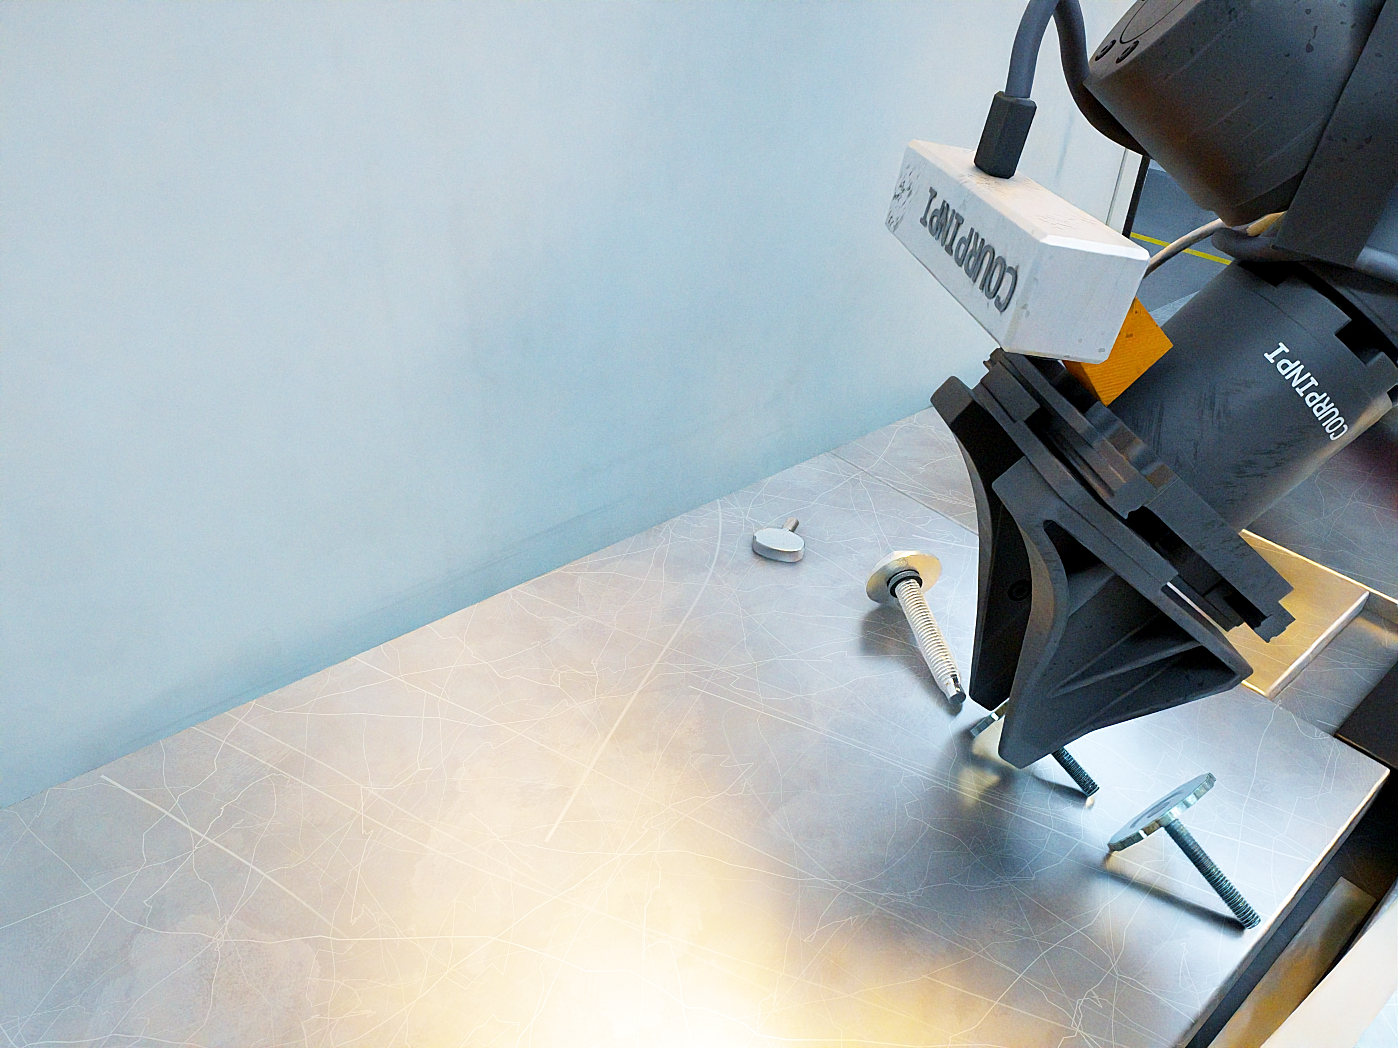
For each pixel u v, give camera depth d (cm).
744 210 56.8
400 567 52.6
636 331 55.7
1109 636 28.3
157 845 29.0
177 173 36.9
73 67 33.3
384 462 48.9
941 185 23.4
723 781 31.6
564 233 49.5
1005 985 25.9
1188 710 34.8
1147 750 33.1
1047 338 19.7
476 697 34.5
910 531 43.9
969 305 21.4
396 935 26.7
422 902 27.6
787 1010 25.2
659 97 49.4
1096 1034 24.9
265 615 48.5
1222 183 23.0
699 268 56.6
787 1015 25.1
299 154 39.5
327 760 31.9
